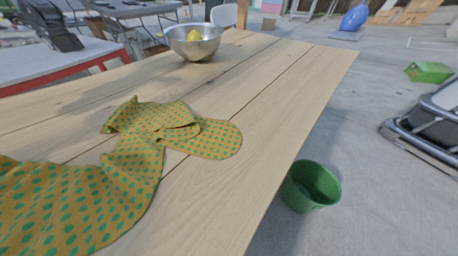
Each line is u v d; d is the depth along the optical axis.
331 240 0.789
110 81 0.435
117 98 0.378
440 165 1.085
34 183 0.225
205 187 0.221
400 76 1.865
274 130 0.297
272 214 0.856
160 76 0.456
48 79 0.647
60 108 0.352
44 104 0.362
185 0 5.601
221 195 0.213
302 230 0.811
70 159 0.261
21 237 0.188
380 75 1.898
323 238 0.793
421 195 0.952
